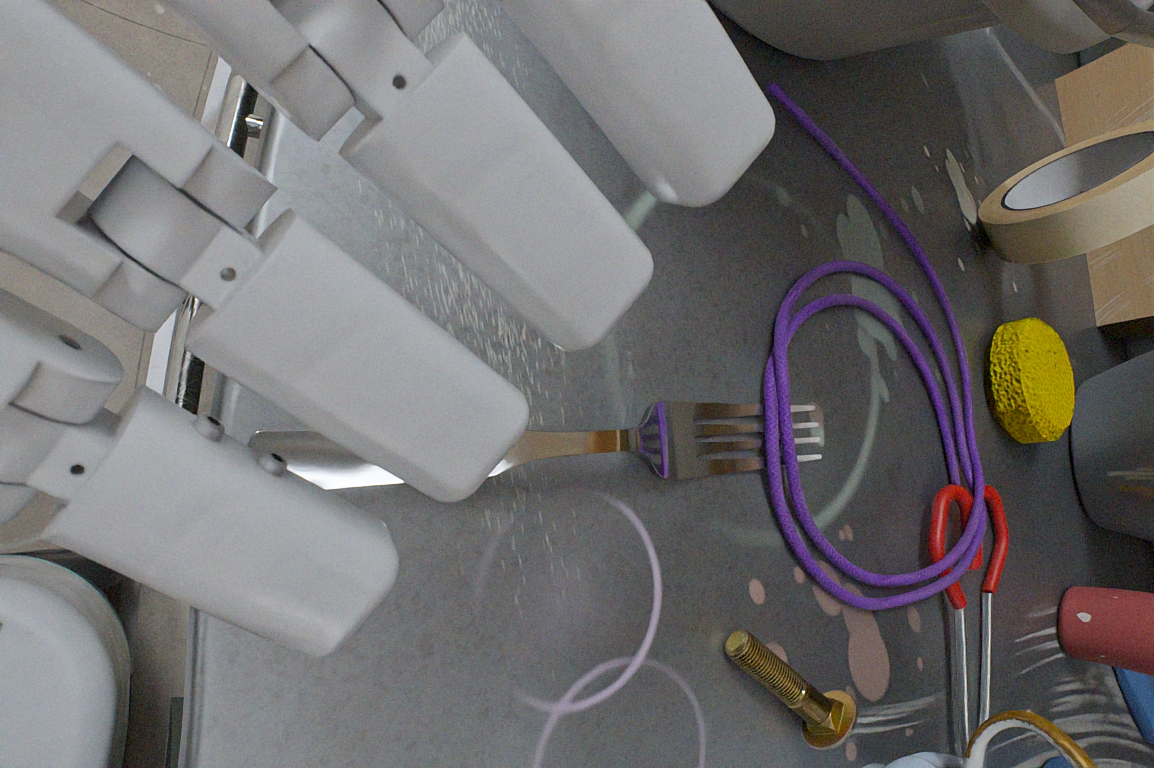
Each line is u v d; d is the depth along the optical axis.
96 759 0.497
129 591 0.816
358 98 0.051
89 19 0.888
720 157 0.064
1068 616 0.356
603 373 0.209
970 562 0.278
